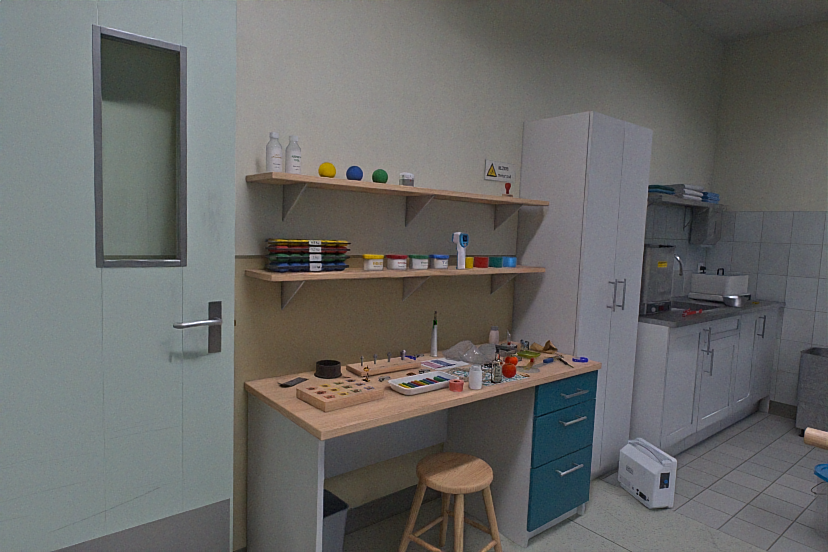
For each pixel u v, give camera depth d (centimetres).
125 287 152.5
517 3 268.8
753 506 265.8
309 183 184.5
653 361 293.0
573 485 239.8
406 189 204.8
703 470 305.6
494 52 261.4
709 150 433.3
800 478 299.6
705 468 308.4
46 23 135.0
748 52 418.8
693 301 384.4
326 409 164.1
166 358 161.7
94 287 147.5
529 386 209.7
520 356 247.5
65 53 138.2
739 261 427.7
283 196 196.0
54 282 141.4
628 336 289.6
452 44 243.3
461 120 251.4
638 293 292.2
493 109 264.8
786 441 355.7
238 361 191.6
